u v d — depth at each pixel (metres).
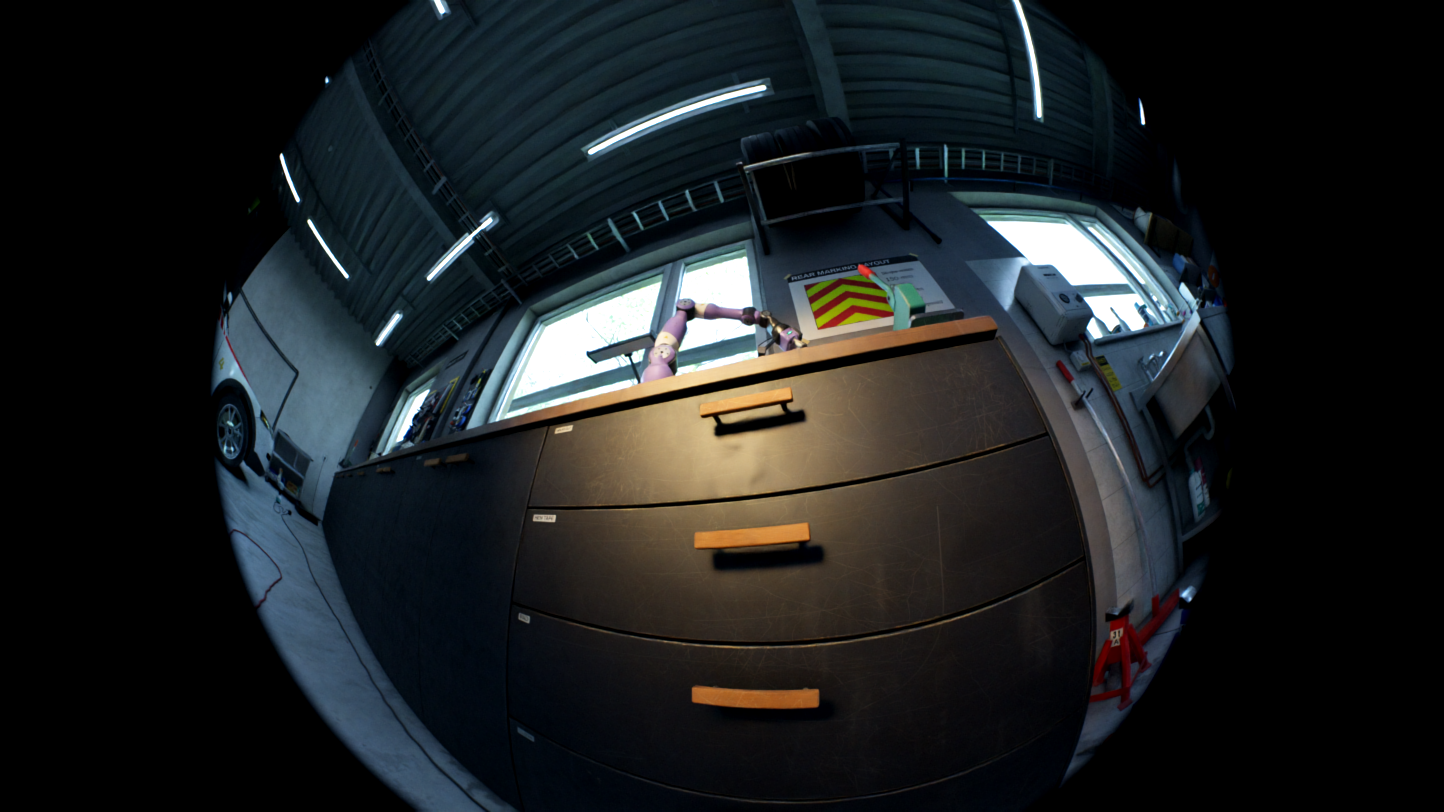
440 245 2.590
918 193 1.859
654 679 0.288
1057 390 0.792
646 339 1.115
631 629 0.336
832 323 1.271
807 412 0.441
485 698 0.285
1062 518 0.223
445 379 2.676
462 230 2.461
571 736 0.242
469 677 0.314
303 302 1.690
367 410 3.342
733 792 0.167
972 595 0.235
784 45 1.382
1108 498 0.494
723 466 0.436
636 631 0.333
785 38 1.300
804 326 1.311
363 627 0.435
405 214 2.050
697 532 0.354
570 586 0.394
